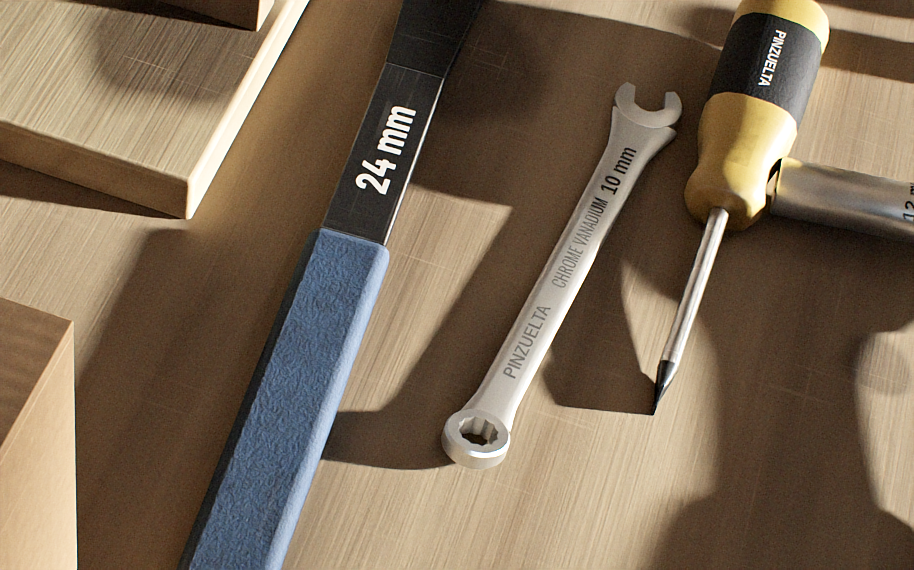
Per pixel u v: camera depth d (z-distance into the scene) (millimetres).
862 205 582
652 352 555
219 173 572
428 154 591
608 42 637
